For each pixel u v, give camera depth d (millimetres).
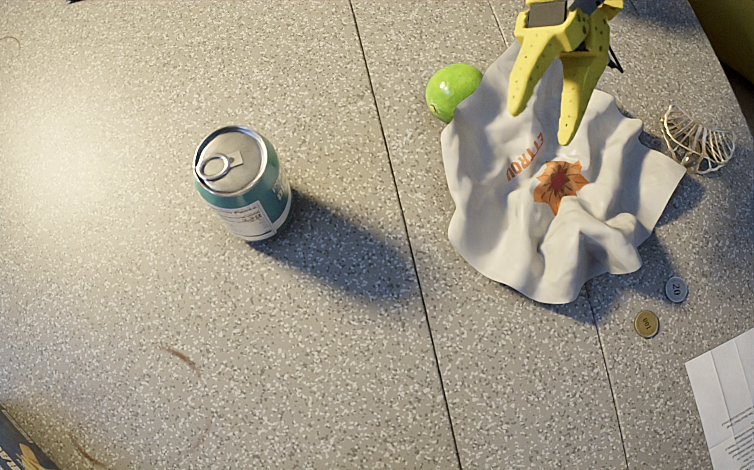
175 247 512
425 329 486
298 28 583
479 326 486
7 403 465
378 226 515
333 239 512
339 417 464
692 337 476
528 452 451
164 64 574
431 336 487
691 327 479
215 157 416
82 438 456
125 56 579
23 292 499
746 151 534
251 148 418
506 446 453
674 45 575
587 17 357
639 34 579
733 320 479
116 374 476
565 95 398
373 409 466
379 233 513
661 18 587
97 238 516
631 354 474
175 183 531
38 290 500
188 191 529
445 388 470
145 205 525
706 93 556
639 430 452
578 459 447
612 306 488
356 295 497
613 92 555
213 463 452
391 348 482
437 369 476
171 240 514
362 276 502
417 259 505
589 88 393
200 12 594
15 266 508
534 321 486
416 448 455
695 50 574
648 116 547
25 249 513
